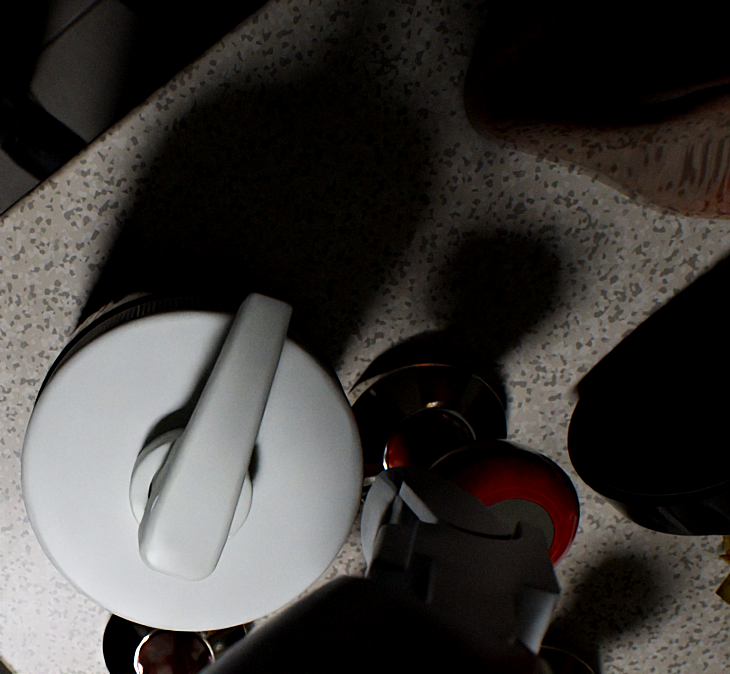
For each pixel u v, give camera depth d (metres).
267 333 0.174
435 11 0.254
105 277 0.290
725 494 0.228
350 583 0.107
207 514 0.189
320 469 0.210
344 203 0.276
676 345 0.265
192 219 0.281
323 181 0.274
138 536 0.199
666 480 0.243
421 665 0.090
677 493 0.238
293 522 0.216
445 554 0.129
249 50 0.261
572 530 0.217
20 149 1.066
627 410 0.267
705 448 0.239
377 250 0.280
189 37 1.051
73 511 0.219
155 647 0.309
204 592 0.225
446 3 0.253
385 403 0.282
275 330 0.174
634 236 0.273
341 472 0.210
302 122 0.268
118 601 0.228
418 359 0.287
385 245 0.279
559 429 0.298
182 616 0.228
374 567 0.132
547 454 0.301
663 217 0.270
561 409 0.295
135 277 0.289
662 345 0.270
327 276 0.284
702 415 0.245
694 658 0.327
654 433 0.254
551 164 0.267
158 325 0.200
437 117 0.264
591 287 0.280
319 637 0.093
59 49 1.067
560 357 0.289
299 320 0.290
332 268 0.283
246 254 0.284
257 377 0.177
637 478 0.250
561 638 0.327
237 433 0.182
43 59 1.072
